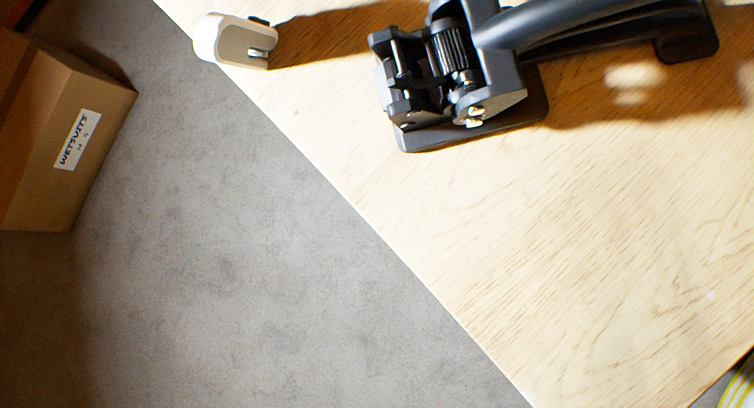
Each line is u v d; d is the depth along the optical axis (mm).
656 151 395
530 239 430
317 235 1334
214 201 1415
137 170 1486
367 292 1302
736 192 376
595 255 414
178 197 1448
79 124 1359
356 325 1313
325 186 1323
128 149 1494
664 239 396
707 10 366
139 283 1496
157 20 1455
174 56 1440
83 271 1558
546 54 390
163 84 1453
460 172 445
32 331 1635
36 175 1332
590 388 418
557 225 423
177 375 1469
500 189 435
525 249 431
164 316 1474
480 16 359
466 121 404
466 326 448
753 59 364
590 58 407
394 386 1290
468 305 447
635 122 399
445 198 449
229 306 1412
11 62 1302
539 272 429
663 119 392
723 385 1057
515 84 354
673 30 358
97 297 1544
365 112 467
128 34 1487
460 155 444
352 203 474
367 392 1310
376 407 1305
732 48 369
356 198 472
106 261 1529
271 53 491
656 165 396
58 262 1588
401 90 395
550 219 424
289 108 488
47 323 1612
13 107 1299
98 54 1522
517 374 437
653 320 401
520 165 430
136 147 1485
